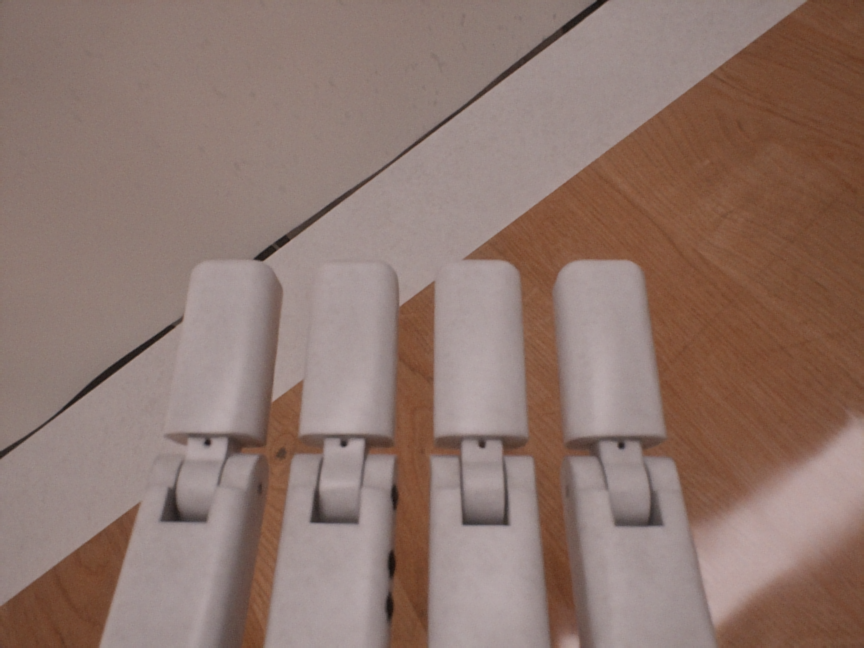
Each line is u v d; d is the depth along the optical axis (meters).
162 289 0.423
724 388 0.295
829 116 0.340
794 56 0.365
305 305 0.412
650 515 0.084
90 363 0.440
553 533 0.292
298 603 0.075
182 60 0.328
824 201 0.319
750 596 0.255
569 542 0.087
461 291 0.094
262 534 0.345
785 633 0.246
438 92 0.427
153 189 0.373
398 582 0.307
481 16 0.405
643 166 0.367
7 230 0.342
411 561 0.310
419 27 0.385
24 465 0.436
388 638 0.077
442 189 0.417
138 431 0.413
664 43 0.407
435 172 0.426
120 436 0.417
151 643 0.072
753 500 0.270
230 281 0.096
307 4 0.339
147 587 0.076
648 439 0.088
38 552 0.397
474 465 0.086
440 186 0.418
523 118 0.420
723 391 0.295
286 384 0.388
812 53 0.362
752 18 0.391
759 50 0.376
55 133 0.322
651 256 0.339
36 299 0.383
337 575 0.076
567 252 0.359
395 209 0.423
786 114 0.350
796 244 0.314
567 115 0.408
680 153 0.362
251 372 0.091
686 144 0.364
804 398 0.281
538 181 0.391
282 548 0.079
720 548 0.266
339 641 0.072
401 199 0.425
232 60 0.341
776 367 0.291
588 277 0.095
